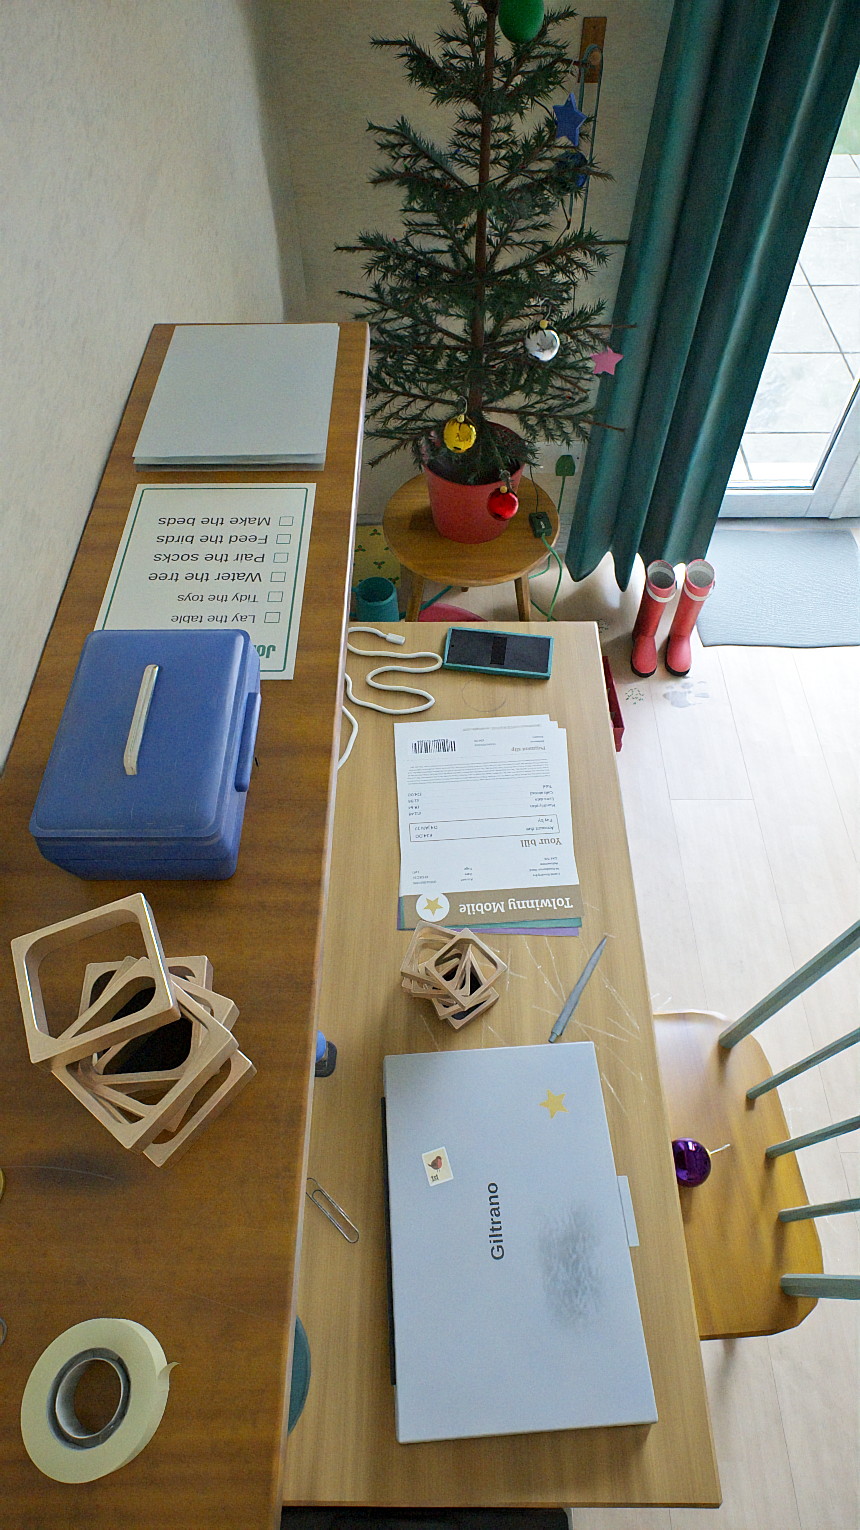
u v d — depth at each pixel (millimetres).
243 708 499
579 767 1092
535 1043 898
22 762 543
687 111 1410
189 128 958
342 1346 753
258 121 1332
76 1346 355
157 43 848
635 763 2000
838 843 1877
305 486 691
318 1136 849
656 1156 836
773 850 1869
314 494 685
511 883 999
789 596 2294
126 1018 358
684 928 1770
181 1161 412
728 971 1718
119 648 506
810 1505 1262
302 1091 430
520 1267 766
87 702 484
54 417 618
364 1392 734
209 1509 341
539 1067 863
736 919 1780
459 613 2260
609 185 1648
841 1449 1298
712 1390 1340
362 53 1479
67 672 584
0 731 541
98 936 477
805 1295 993
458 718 1137
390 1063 866
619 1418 705
